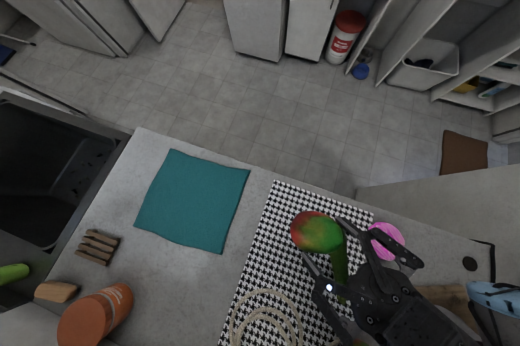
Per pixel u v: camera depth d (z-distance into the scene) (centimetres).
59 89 164.8
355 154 144.0
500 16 117.5
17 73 170.5
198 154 50.6
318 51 151.1
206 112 156.3
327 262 42.6
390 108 155.1
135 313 40.3
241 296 40.9
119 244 44.3
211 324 39.6
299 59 170.8
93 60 173.6
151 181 48.6
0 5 177.6
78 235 45.0
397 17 143.8
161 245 44.1
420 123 150.8
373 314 16.7
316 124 151.7
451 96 148.5
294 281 41.6
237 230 44.9
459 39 143.6
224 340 38.7
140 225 44.9
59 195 74.1
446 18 134.1
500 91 144.6
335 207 46.0
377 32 159.1
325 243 22.2
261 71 167.6
